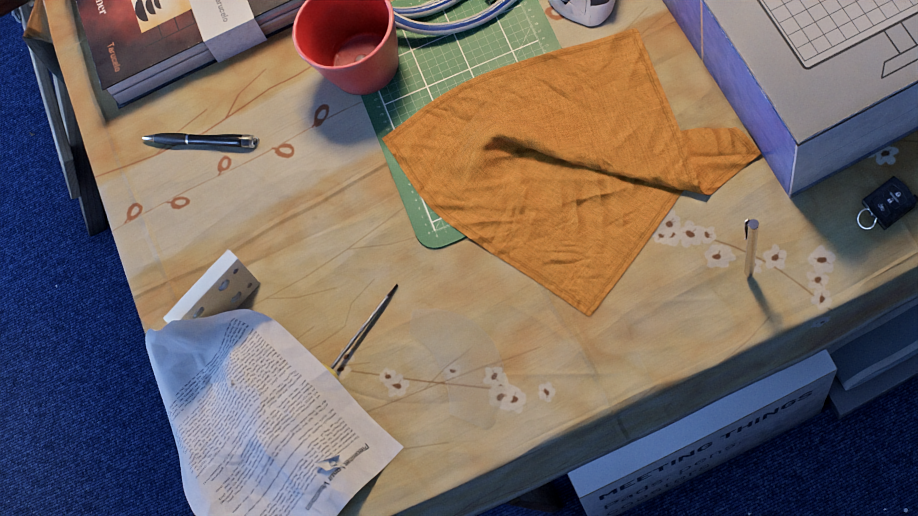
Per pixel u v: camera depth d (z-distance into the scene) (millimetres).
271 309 1377
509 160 1385
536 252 1347
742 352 1272
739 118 1359
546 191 1365
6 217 2352
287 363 1320
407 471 1288
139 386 2185
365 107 1439
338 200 1408
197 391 1353
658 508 1965
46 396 2209
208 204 1434
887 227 1287
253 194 1428
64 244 2308
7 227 2344
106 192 1460
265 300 1381
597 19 1420
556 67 1414
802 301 1277
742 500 1946
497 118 1393
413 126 1419
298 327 1364
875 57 1212
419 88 1436
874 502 1906
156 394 2174
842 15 1234
